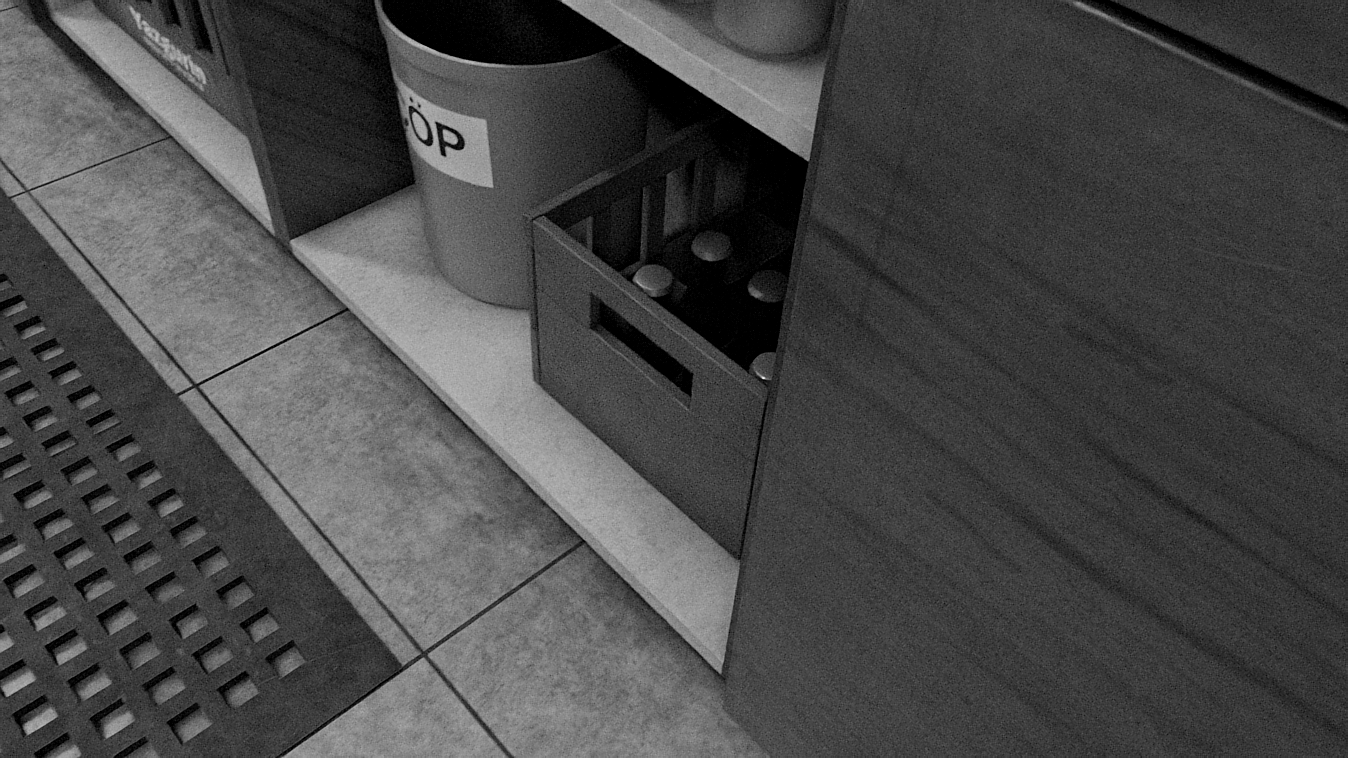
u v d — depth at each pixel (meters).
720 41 0.583
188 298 1.233
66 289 1.227
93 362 1.154
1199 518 0.410
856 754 0.702
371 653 0.955
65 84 1.484
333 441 1.110
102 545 1.007
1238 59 0.329
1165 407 0.397
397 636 0.971
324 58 1.033
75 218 1.311
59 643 0.951
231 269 1.266
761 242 1.097
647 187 0.952
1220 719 0.451
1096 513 0.447
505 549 1.034
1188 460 0.401
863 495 0.560
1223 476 0.393
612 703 0.938
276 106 1.028
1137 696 0.481
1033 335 0.426
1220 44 0.322
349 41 1.041
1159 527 0.426
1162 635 0.452
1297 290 0.340
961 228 0.427
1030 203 0.397
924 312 0.464
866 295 0.485
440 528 1.047
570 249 0.844
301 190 1.101
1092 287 0.395
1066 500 0.455
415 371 1.037
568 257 0.850
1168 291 0.373
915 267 0.455
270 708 0.915
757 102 0.554
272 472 1.081
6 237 1.274
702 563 0.894
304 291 1.248
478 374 1.018
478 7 1.061
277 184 1.077
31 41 1.545
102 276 1.249
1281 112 0.318
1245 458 0.383
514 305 1.071
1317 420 0.356
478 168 0.949
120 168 1.375
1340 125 0.310
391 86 1.102
